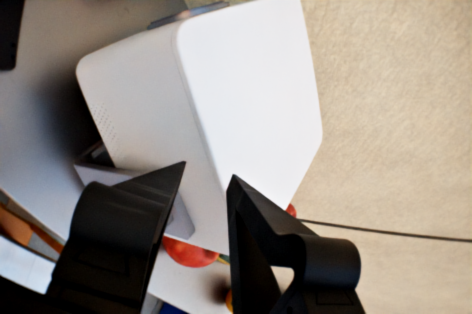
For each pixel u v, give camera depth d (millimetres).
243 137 166
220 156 148
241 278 104
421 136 348
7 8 151
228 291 465
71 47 218
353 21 273
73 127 232
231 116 154
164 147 159
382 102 340
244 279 105
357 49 298
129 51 133
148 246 61
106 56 145
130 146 176
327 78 351
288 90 215
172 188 98
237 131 160
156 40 123
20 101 185
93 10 229
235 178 134
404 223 526
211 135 141
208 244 196
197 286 402
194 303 398
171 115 142
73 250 55
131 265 58
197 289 402
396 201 484
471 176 349
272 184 203
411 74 287
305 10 288
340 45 305
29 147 197
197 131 139
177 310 1504
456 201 406
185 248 304
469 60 230
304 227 100
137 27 278
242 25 156
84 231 58
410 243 577
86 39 230
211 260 325
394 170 425
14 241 295
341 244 78
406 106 325
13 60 168
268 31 182
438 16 216
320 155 477
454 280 637
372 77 318
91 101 172
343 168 478
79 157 233
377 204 516
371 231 603
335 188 533
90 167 207
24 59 181
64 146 226
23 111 189
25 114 191
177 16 152
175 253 309
